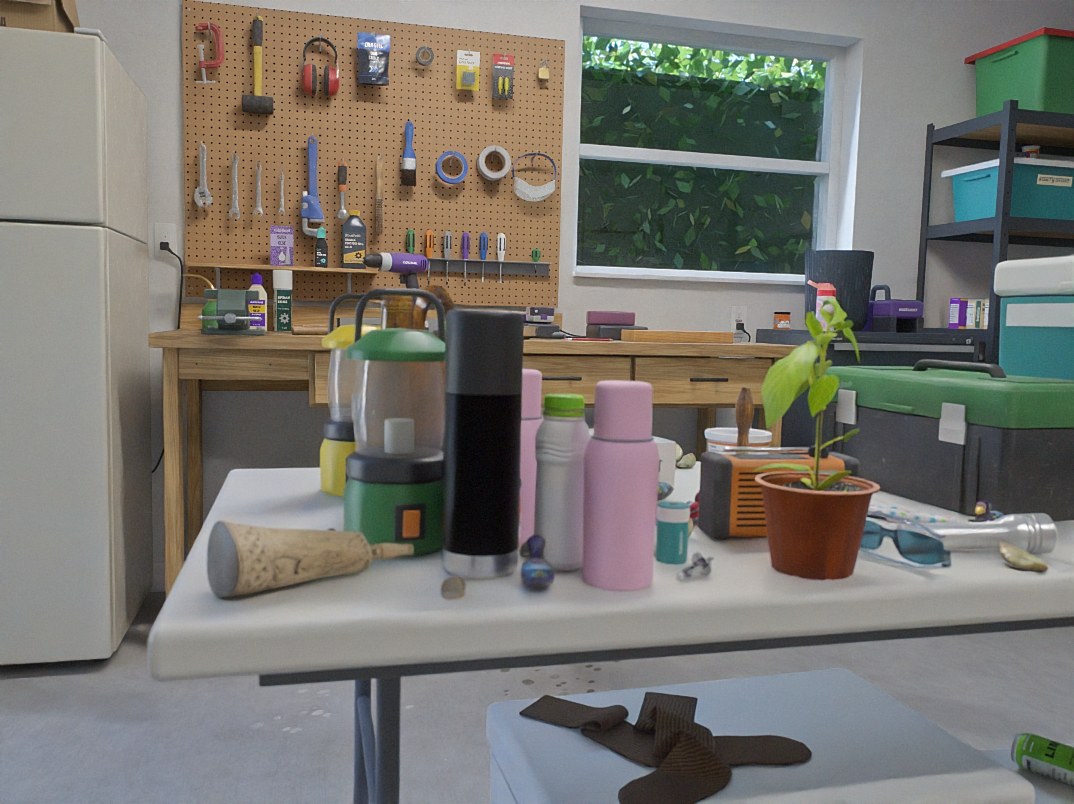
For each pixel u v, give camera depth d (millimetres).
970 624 941
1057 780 1429
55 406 2337
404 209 3220
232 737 2087
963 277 3861
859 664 2638
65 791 1836
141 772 1919
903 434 1299
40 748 2012
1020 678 2564
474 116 3251
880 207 3729
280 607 751
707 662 2624
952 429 1201
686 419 3601
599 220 4570
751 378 2968
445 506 852
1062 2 3854
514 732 1234
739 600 817
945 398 1221
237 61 3035
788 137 4787
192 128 3020
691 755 1121
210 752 2014
